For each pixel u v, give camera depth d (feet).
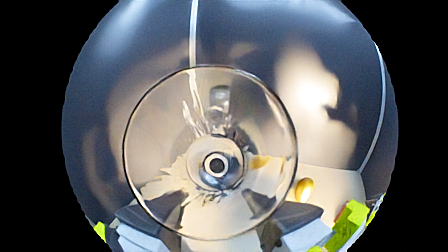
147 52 0.878
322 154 1.358
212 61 1.498
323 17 0.481
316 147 1.372
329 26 0.524
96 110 0.488
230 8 0.970
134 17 0.398
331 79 0.920
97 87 0.434
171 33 1.044
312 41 0.817
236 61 1.373
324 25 0.566
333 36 0.586
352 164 1.081
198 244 0.657
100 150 0.566
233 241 0.715
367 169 0.722
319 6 0.368
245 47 1.235
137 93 0.959
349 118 0.947
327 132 1.212
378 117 0.513
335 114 1.063
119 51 0.524
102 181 0.524
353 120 0.912
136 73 0.862
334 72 0.853
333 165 1.308
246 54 1.277
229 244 0.683
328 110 1.102
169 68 1.277
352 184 0.869
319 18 0.536
